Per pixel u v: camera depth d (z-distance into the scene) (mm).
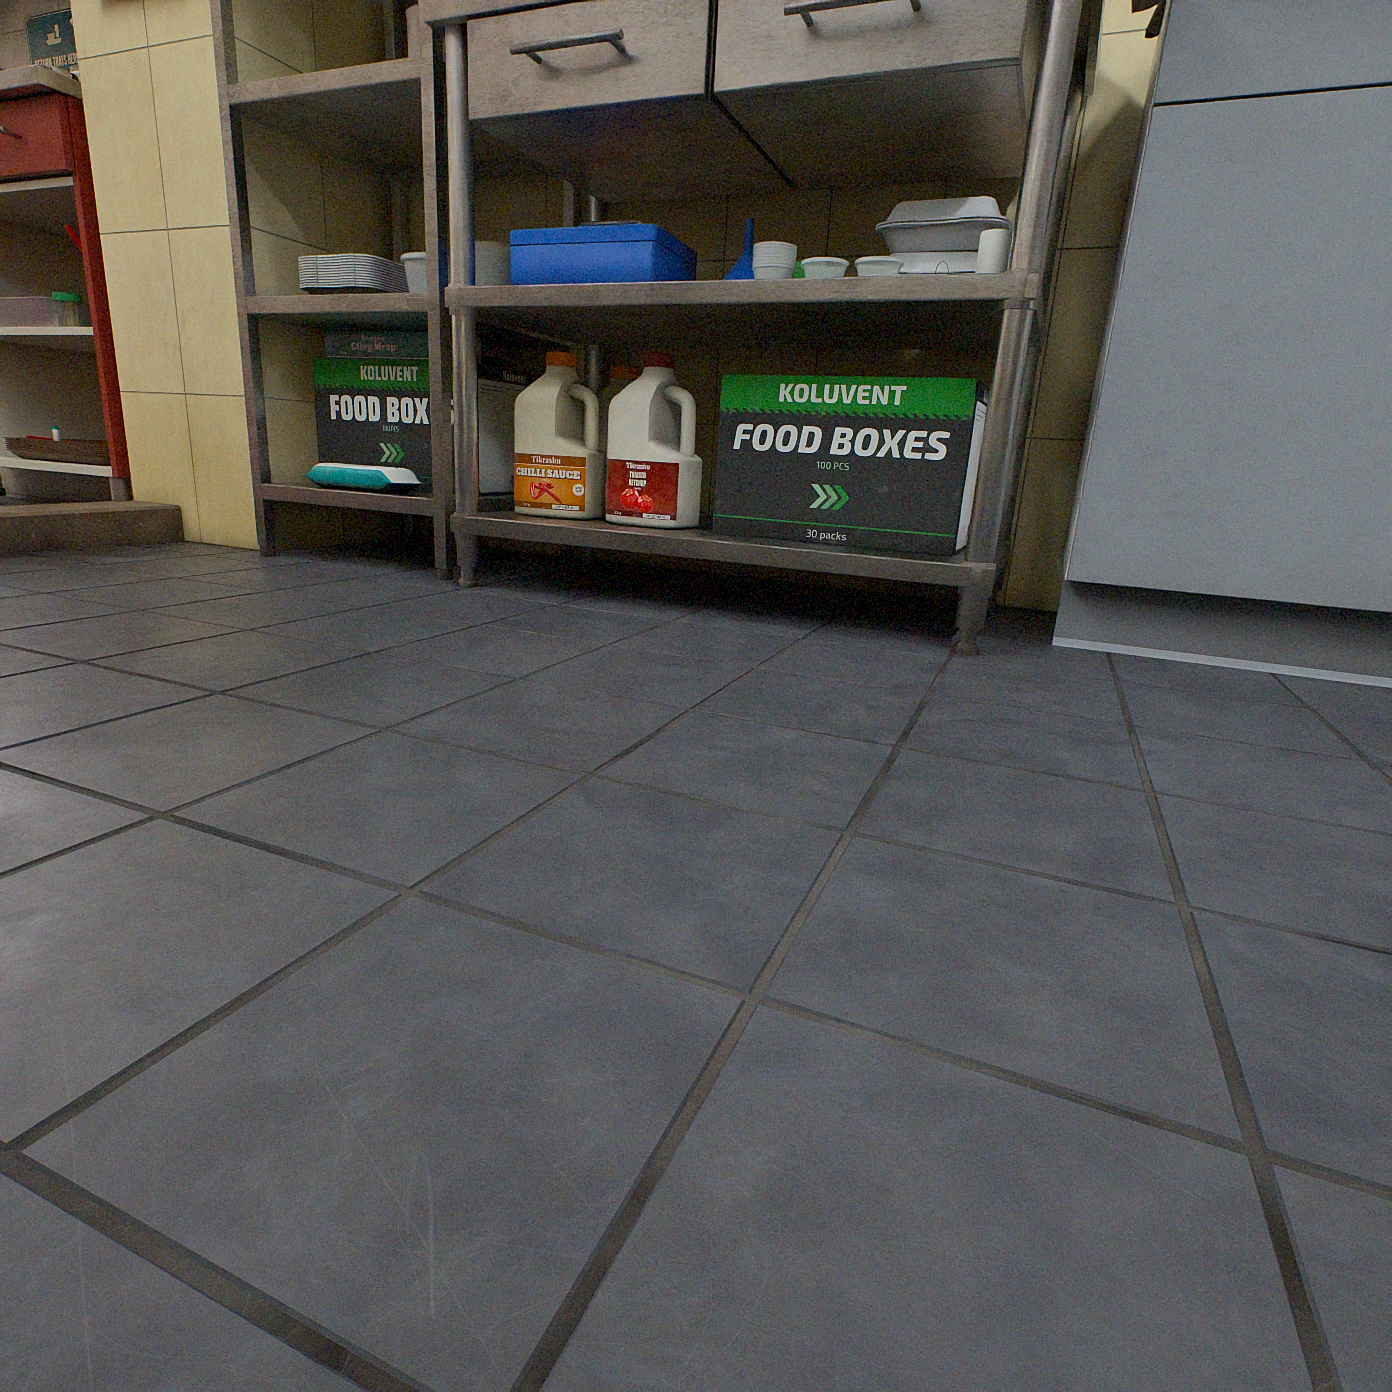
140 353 1710
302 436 1726
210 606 1153
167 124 1544
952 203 1159
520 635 1086
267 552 1637
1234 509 1042
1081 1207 284
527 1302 242
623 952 413
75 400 2236
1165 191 994
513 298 1257
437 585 1422
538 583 1503
